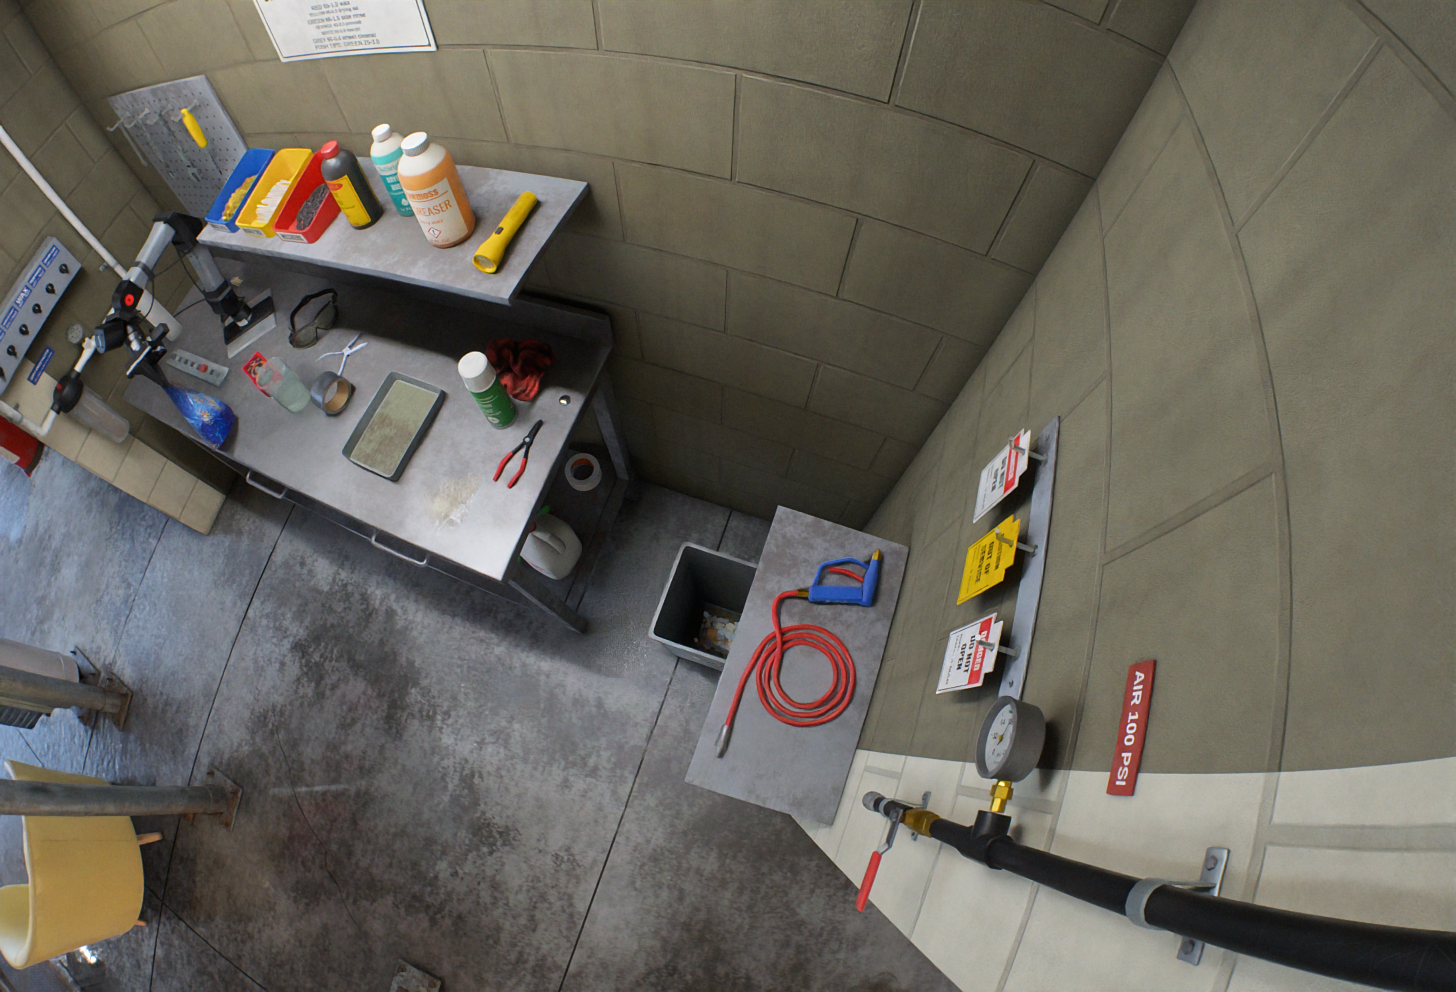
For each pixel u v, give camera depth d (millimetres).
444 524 1187
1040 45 503
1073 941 278
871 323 1063
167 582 1948
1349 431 201
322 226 894
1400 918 89
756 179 844
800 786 1010
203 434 1149
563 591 1848
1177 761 269
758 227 937
